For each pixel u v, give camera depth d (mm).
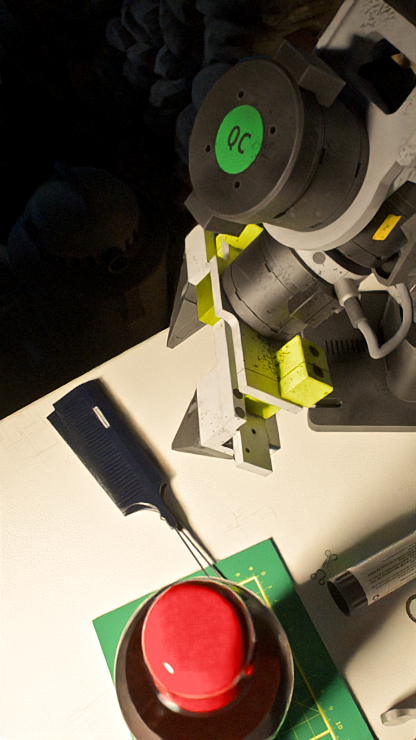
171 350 580
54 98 1964
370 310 581
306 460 521
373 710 431
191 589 209
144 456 519
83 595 474
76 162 1955
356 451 524
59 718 435
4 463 529
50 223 1321
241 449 357
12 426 546
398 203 322
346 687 436
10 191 1894
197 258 447
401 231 334
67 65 1741
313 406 546
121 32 1455
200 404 385
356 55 298
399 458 520
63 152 2094
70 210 1325
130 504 500
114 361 576
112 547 491
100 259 1358
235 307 384
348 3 297
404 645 450
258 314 378
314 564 479
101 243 1328
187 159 1404
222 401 366
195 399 399
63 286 1372
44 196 1353
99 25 1540
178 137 1376
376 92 315
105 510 506
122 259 1368
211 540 491
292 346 374
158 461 525
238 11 1097
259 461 360
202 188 292
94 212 1312
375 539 487
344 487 509
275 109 264
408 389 521
